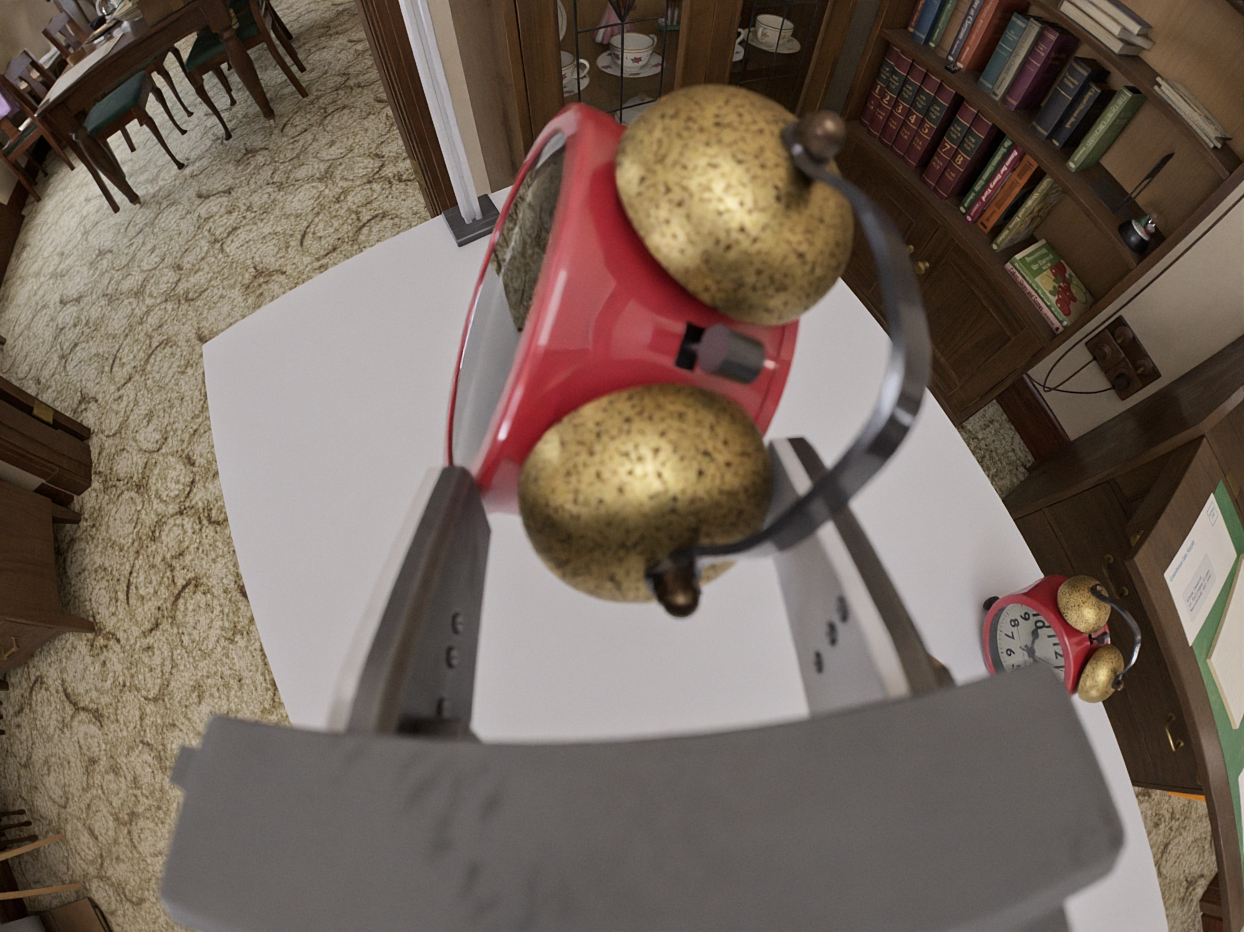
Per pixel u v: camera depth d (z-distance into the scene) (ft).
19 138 4.755
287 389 1.573
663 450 0.258
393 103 3.451
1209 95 1.235
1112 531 2.291
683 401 0.271
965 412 3.811
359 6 2.571
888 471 1.496
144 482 3.950
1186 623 1.228
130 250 5.100
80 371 4.420
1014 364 3.115
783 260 0.246
